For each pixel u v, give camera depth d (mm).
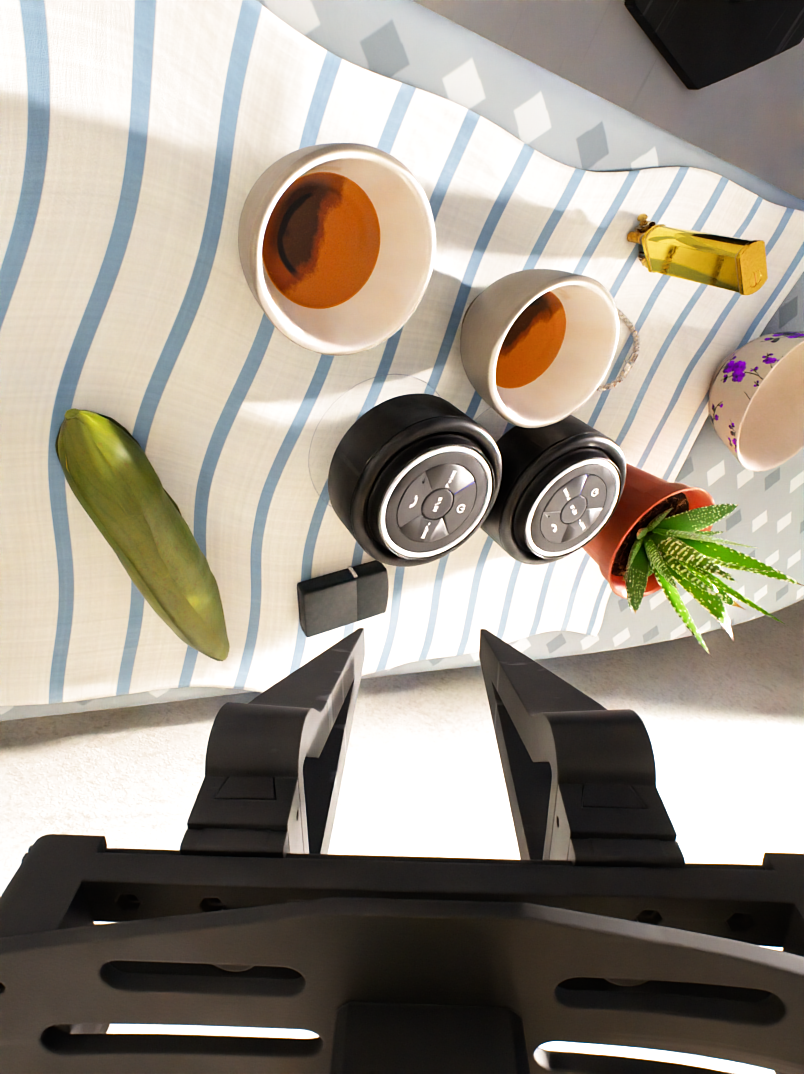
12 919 112
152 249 276
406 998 104
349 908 98
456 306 352
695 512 427
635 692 704
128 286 279
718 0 446
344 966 102
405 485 317
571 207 351
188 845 124
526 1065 98
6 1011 110
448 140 303
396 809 482
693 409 482
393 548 335
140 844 404
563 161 336
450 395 381
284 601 408
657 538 426
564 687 168
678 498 437
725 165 386
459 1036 100
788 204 421
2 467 295
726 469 544
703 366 463
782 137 540
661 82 468
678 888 114
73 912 116
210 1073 114
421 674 624
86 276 270
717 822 567
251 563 382
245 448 342
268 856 124
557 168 335
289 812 130
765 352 424
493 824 496
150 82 246
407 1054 98
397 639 475
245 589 389
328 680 174
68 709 384
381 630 461
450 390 379
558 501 370
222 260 290
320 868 120
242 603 394
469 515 347
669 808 565
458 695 613
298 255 273
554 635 563
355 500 317
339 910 98
